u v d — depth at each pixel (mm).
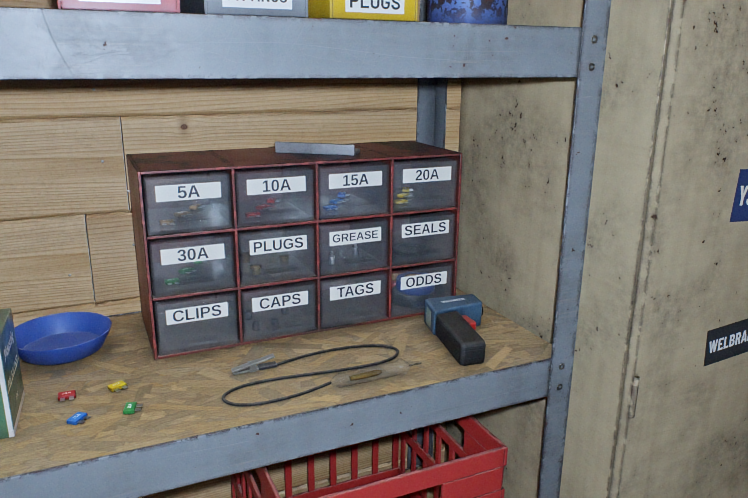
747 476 1035
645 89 786
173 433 691
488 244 1130
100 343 869
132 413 727
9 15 519
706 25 750
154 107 953
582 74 765
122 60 561
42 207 926
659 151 781
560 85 921
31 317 958
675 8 739
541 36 731
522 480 1114
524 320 1059
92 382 796
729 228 860
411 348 898
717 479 1002
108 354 871
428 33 673
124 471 660
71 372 821
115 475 657
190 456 686
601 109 855
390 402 776
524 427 1091
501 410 1149
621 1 805
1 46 522
